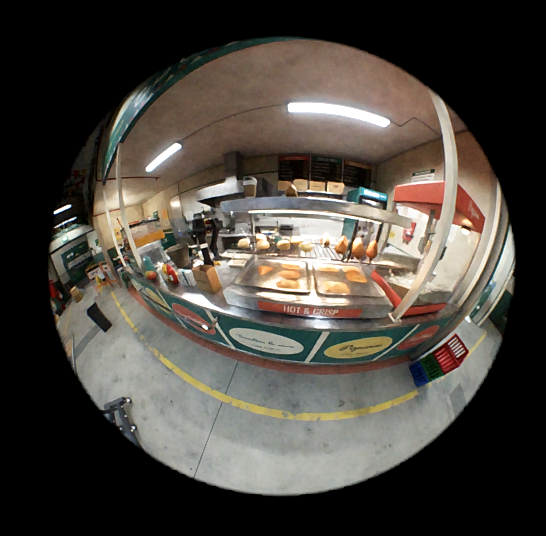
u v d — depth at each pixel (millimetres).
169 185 2258
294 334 555
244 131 967
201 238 666
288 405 562
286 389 697
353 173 1706
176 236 2565
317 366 888
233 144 1266
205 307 536
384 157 1091
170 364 680
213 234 1026
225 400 545
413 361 601
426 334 456
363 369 762
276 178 2073
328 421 390
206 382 653
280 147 1513
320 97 366
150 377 438
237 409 492
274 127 936
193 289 643
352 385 645
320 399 587
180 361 757
